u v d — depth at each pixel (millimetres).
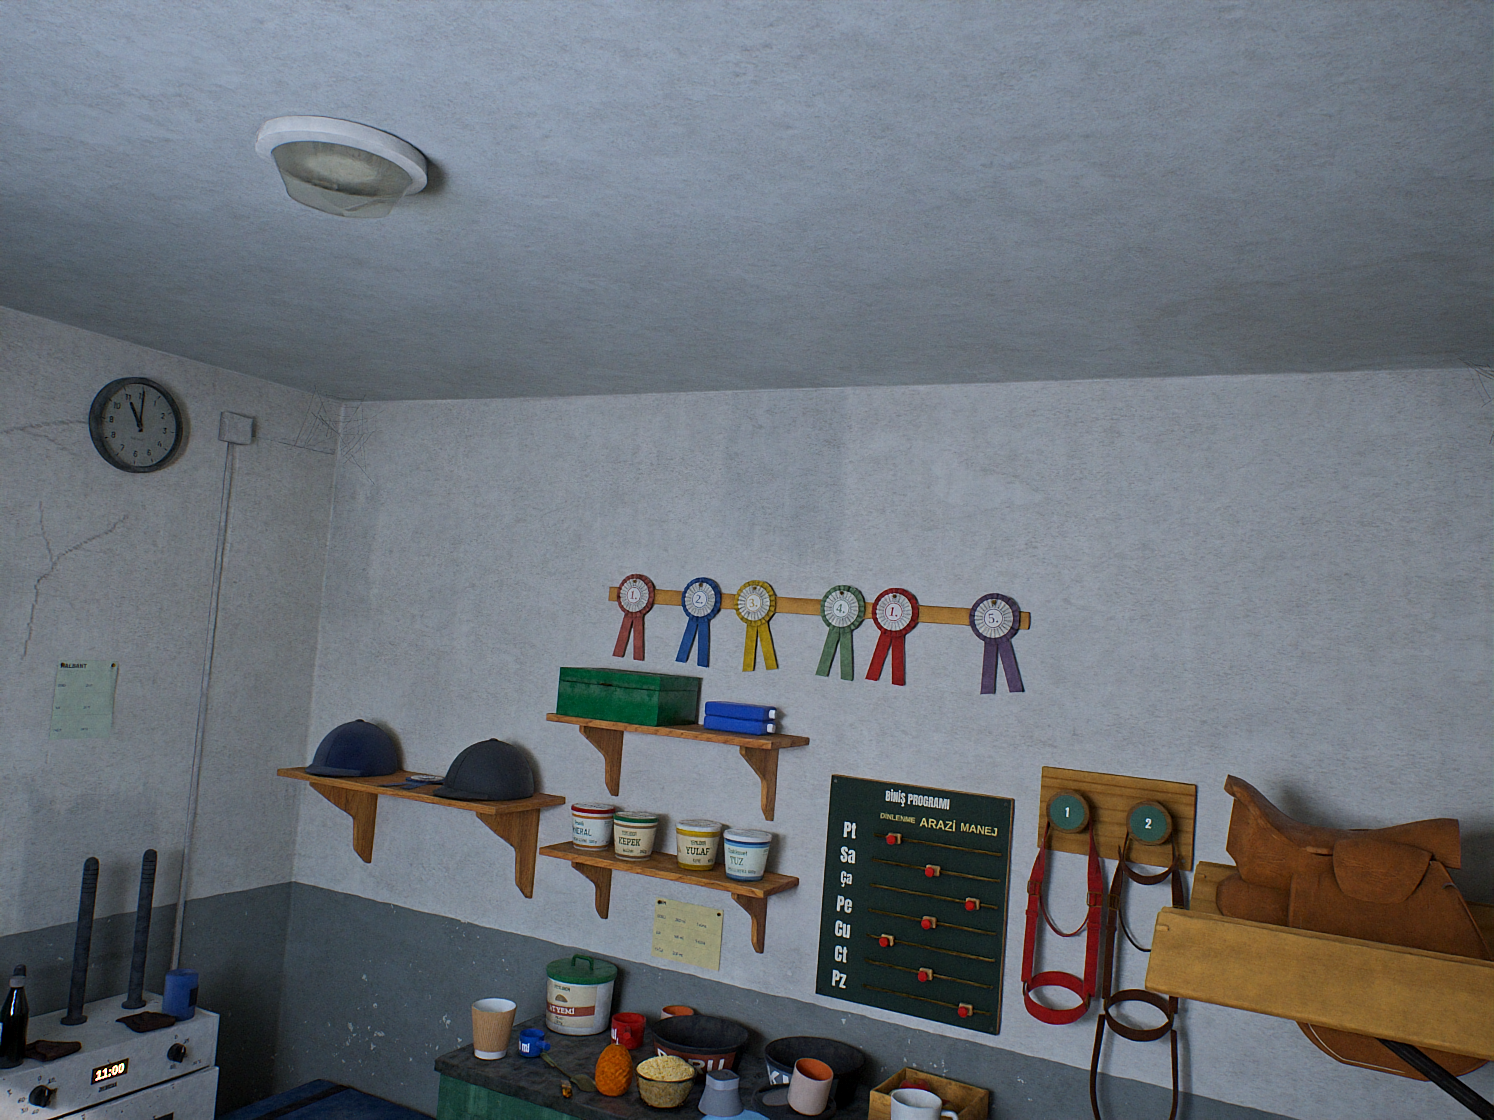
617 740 3073
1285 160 1435
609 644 3148
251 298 2492
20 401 2798
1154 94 1295
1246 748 2404
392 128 1550
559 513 3267
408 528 3521
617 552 3164
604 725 2868
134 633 3088
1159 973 1627
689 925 2952
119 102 1534
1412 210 1554
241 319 2687
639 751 3074
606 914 3060
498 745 3079
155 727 3154
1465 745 2230
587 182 1683
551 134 1528
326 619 3641
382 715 3500
